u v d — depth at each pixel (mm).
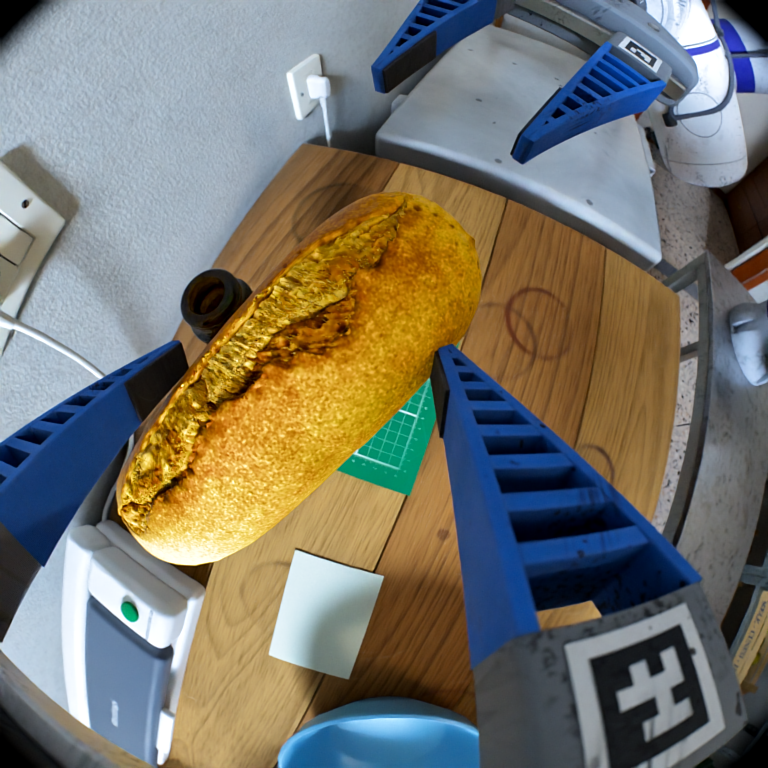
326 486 280
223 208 308
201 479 79
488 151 400
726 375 417
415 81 627
